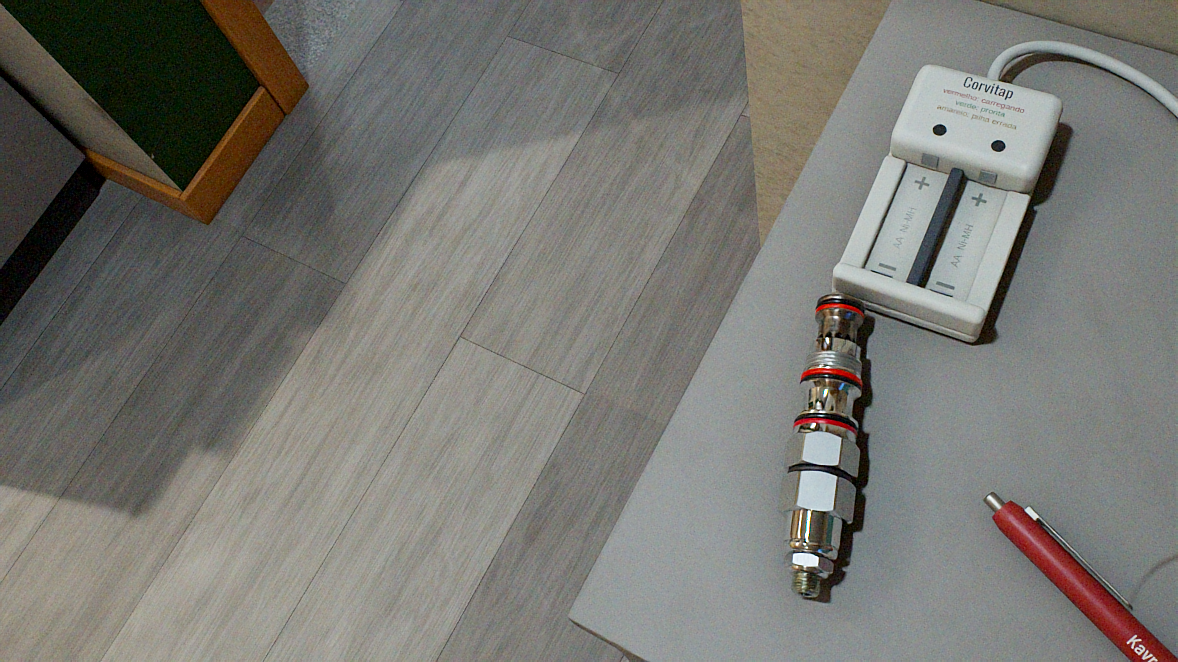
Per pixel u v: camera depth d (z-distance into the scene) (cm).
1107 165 41.4
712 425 40.1
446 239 148.6
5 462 147.3
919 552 36.9
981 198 40.8
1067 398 38.1
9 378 152.9
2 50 134.3
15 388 152.0
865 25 50.8
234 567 134.8
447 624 126.8
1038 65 43.7
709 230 141.5
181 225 158.2
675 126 149.1
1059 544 35.4
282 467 139.1
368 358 143.3
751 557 37.9
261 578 133.5
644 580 38.3
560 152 150.9
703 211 142.8
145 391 147.7
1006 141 39.8
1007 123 40.1
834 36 52.6
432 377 140.4
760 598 37.3
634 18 158.0
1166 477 36.4
